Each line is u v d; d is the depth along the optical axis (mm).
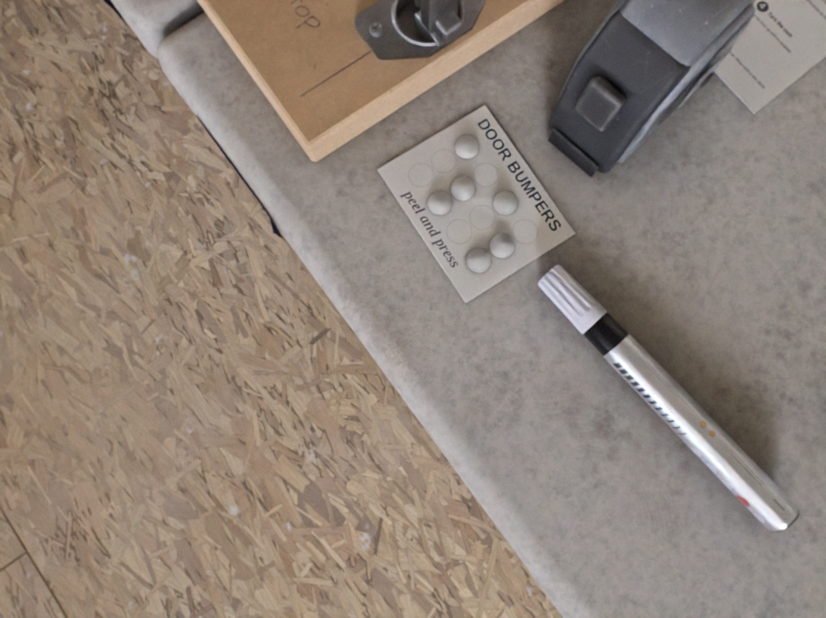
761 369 291
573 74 264
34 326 1043
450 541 988
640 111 254
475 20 297
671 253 300
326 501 998
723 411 288
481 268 295
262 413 1020
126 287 1054
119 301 1050
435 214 302
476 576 979
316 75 295
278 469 1006
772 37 318
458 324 295
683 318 295
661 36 243
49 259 1062
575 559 278
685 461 285
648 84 249
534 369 291
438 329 294
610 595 275
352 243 301
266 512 995
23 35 1130
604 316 281
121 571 980
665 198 305
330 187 306
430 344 293
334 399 1024
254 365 1033
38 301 1050
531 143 310
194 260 1062
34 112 1105
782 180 307
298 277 1057
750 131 311
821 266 300
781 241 302
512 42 318
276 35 298
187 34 319
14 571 980
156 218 1074
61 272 1058
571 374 291
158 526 991
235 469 1005
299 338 1040
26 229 1070
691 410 272
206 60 317
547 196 304
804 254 300
